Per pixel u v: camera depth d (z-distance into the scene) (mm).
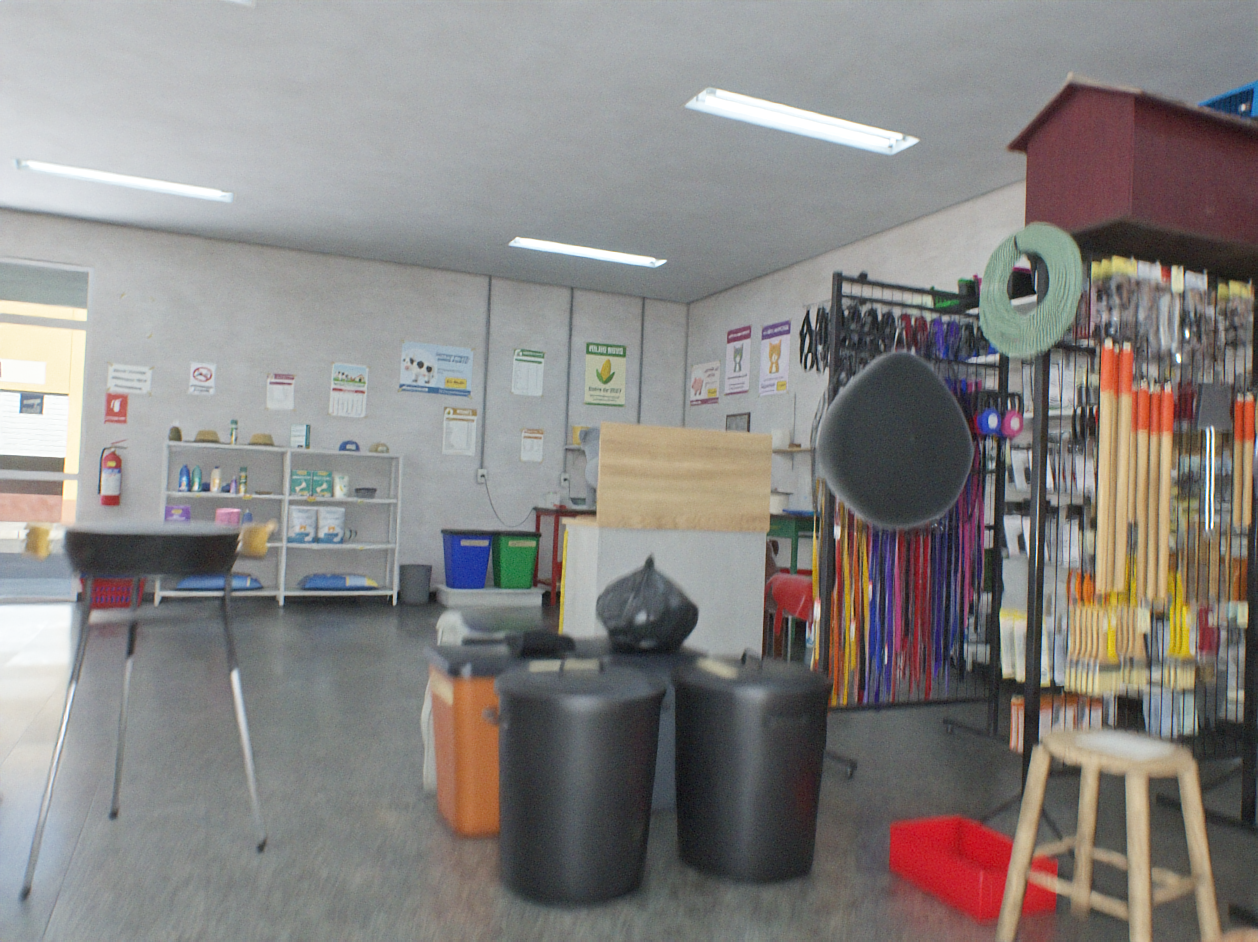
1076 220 2660
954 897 2304
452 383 8370
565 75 4386
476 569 7966
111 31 4137
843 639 3661
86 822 2631
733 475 4921
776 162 5392
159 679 4539
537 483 8690
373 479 8086
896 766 3544
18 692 4151
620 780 2241
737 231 6800
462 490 8402
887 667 3805
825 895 2345
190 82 4635
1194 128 2606
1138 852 1917
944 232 6089
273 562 7753
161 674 4656
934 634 3821
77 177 6208
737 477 4931
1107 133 2580
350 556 8004
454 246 7545
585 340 8894
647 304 9161
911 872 2453
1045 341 2493
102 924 2037
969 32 3839
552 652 2815
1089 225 2548
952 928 2189
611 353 9000
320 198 6426
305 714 3968
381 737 3653
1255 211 2711
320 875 2339
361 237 7389
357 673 4883
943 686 5195
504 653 2759
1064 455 2642
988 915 2232
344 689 4487
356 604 7731
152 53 4335
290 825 2673
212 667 4883
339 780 3099
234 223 7138
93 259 7238
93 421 7231
